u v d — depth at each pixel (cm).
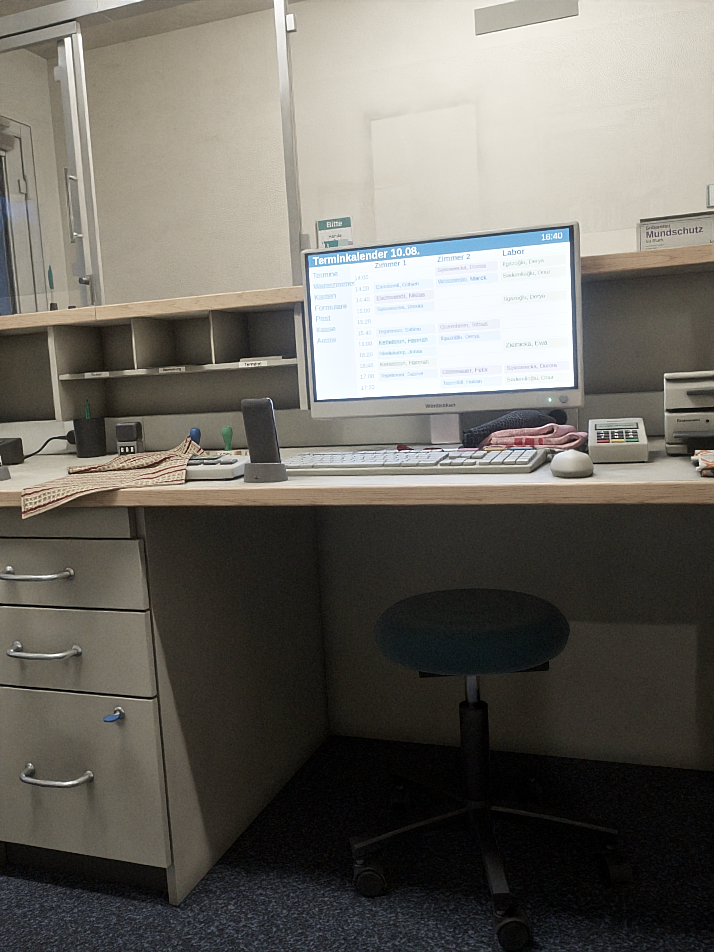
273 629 183.5
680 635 181.4
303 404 184.0
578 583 187.4
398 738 206.9
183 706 148.8
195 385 214.1
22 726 150.4
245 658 171.0
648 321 175.8
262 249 388.8
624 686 186.7
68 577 142.1
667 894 141.2
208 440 208.5
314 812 175.0
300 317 181.8
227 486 129.8
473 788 149.9
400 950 131.3
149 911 144.8
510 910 131.0
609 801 172.5
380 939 134.1
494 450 137.0
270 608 182.3
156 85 396.8
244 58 380.4
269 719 180.8
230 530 166.0
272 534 183.8
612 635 186.3
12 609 147.9
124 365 220.5
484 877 149.0
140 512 138.7
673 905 138.3
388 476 130.3
